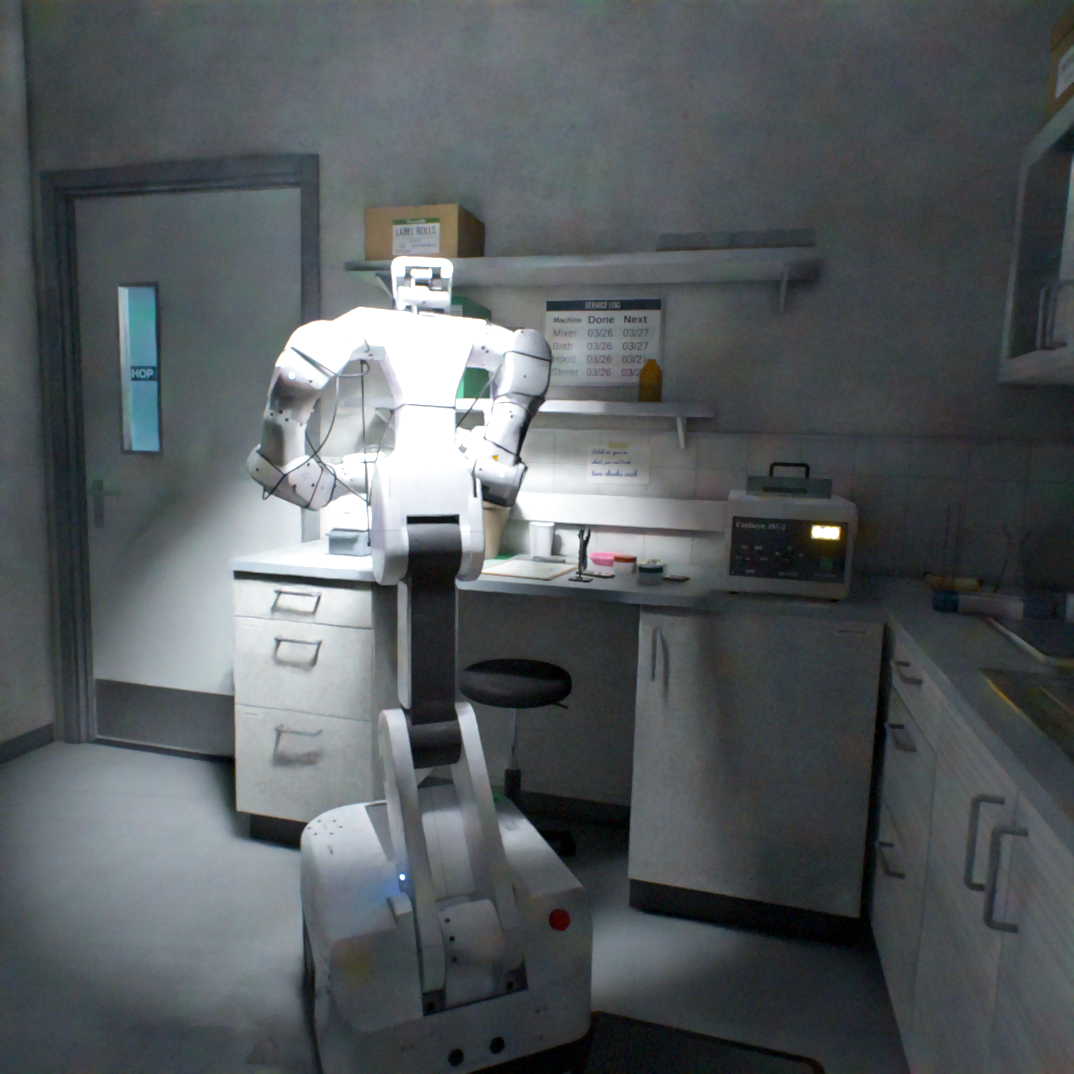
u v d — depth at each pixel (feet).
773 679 6.336
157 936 6.497
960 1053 3.875
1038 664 4.617
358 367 8.757
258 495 9.492
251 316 9.254
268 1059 5.263
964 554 7.335
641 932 6.738
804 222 7.411
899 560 7.487
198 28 8.814
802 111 7.314
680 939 6.661
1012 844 3.354
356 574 7.135
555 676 7.373
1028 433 7.118
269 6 8.568
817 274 7.430
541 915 5.036
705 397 7.817
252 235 9.136
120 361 9.784
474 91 8.087
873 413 7.434
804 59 7.263
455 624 5.546
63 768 9.621
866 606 6.170
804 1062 5.367
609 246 7.902
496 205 8.155
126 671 10.292
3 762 9.712
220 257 9.276
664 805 6.688
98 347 9.857
